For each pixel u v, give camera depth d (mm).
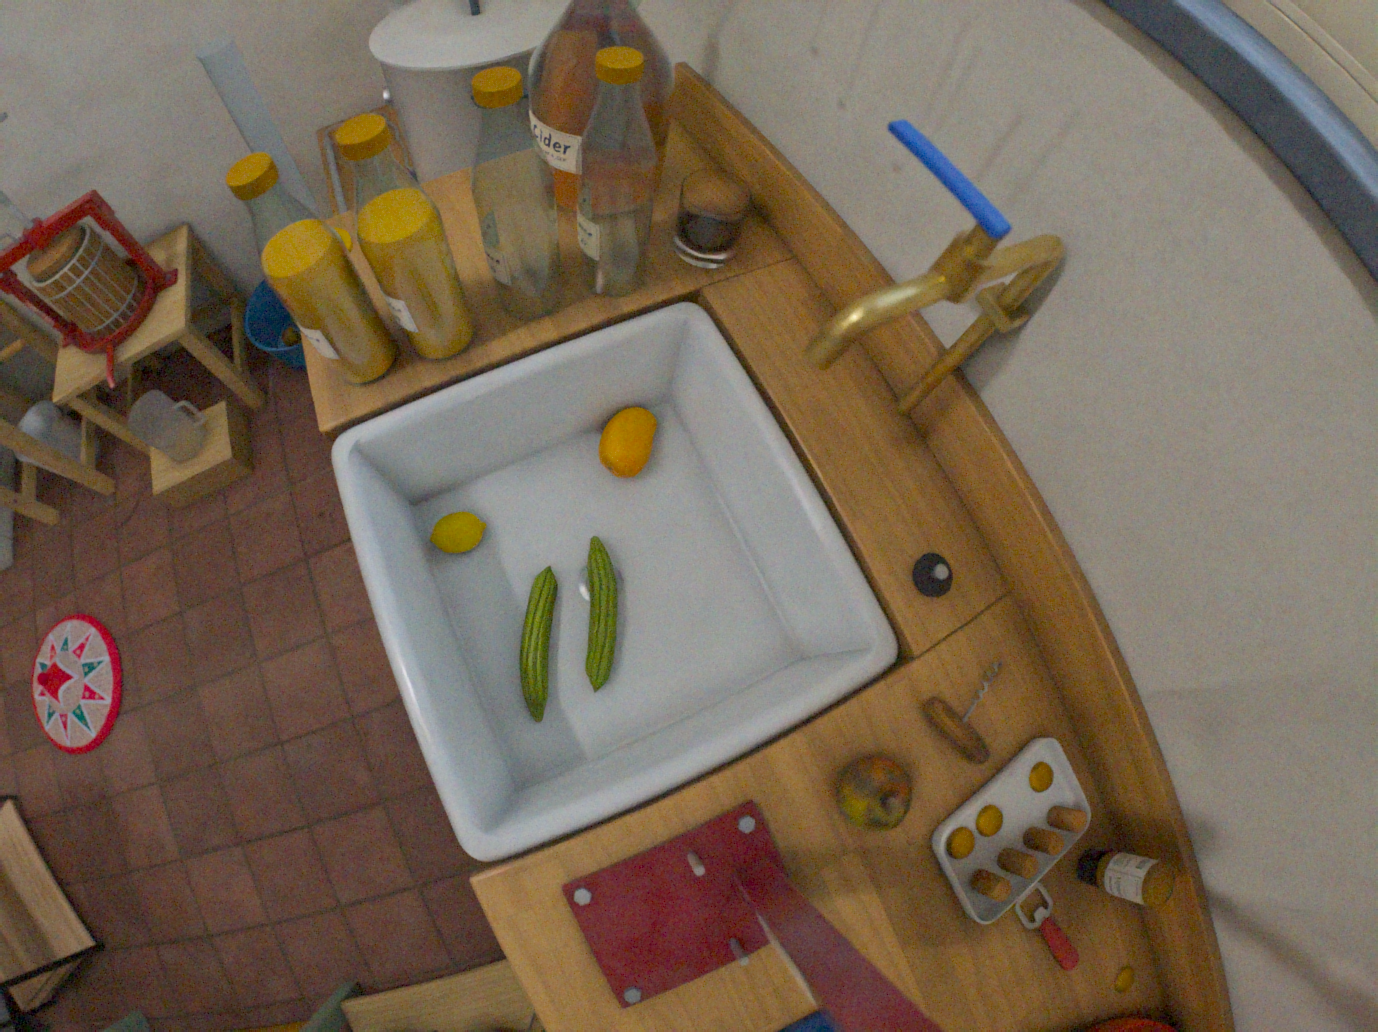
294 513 1454
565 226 648
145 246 1274
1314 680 187
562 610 691
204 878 1071
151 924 999
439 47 702
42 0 610
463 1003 899
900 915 370
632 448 707
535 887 393
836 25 408
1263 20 174
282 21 968
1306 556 192
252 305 1533
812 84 481
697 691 652
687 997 353
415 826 1160
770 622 682
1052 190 304
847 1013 171
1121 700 357
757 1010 345
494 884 393
